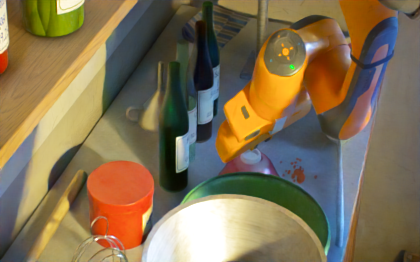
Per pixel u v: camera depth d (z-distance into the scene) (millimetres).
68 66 1211
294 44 1366
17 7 1356
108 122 1980
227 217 1115
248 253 1111
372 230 2720
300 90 1431
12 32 1288
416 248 2695
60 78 1185
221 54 2263
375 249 2744
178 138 1716
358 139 1961
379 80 1345
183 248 1088
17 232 1659
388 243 2720
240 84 2141
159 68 1938
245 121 1479
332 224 1711
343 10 1266
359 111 1377
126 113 1969
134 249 1630
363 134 1978
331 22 1431
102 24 1319
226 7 2569
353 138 1963
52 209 1717
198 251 1101
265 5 2119
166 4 2376
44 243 1608
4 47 1168
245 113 1481
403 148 2570
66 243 1636
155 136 1941
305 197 1634
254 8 2542
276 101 1409
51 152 1762
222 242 1113
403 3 1042
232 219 1115
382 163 2613
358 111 1376
